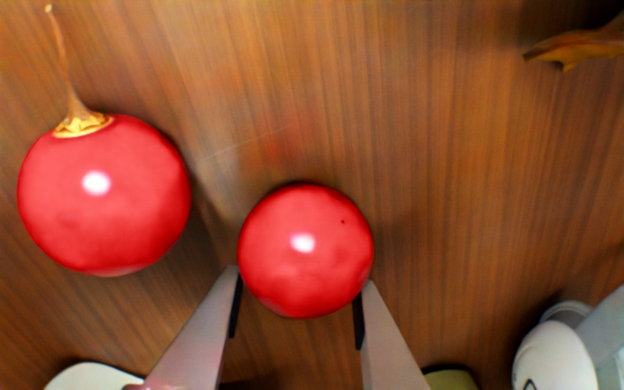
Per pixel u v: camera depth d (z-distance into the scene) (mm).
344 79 196
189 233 237
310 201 199
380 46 189
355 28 183
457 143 225
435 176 236
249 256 199
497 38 194
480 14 187
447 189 243
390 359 195
